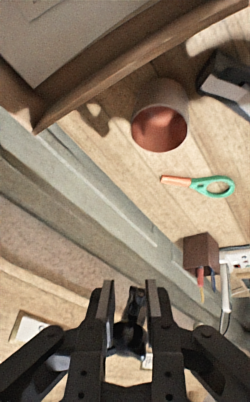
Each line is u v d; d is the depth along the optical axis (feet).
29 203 1.164
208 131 1.264
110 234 1.720
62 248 1.331
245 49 0.901
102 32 0.730
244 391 0.248
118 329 0.440
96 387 0.246
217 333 0.332
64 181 1.470
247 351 4.465
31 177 1.242
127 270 1.696
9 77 0.895
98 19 0.698
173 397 0.230
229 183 1.505
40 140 1.374
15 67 0.872
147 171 1.595
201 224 2.000
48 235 1.274
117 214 1.855
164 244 2.412
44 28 0.741
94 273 1.490
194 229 2.082
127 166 1.588
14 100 0.892
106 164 1.607
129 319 0.488
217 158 1.402
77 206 1.511
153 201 1.854
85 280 1.413
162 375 0.258
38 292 0.839
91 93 0.770
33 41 0.781
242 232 1.993
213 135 1.279
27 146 1.300
